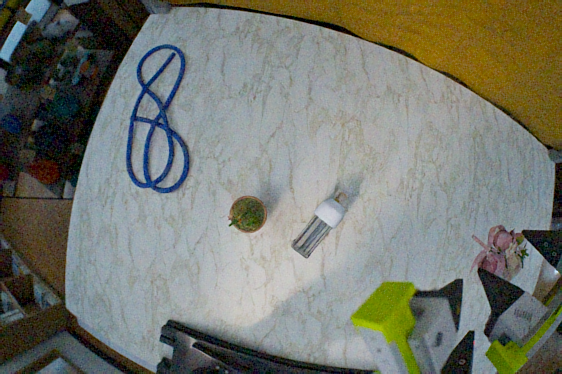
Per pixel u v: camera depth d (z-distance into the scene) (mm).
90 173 416
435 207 406
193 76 428
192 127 420
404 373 83
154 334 390
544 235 130
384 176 411
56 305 1069
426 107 421
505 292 116
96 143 420
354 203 408
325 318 393
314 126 418
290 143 416
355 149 415
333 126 418
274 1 398
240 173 413
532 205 403
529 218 401
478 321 385
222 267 401
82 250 403
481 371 369
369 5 336
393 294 100
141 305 395
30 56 547
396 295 97
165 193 411
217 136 418
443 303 95
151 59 433
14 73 491
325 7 388
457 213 405
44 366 673
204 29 436
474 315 386
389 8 320
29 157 586
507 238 150
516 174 409
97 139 421
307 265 401
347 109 420
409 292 96
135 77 430
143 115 423
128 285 398
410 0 284
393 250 401
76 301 394
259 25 435
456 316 102
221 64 429
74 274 399
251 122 419
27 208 1279
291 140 417
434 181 410
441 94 423
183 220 408
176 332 347
